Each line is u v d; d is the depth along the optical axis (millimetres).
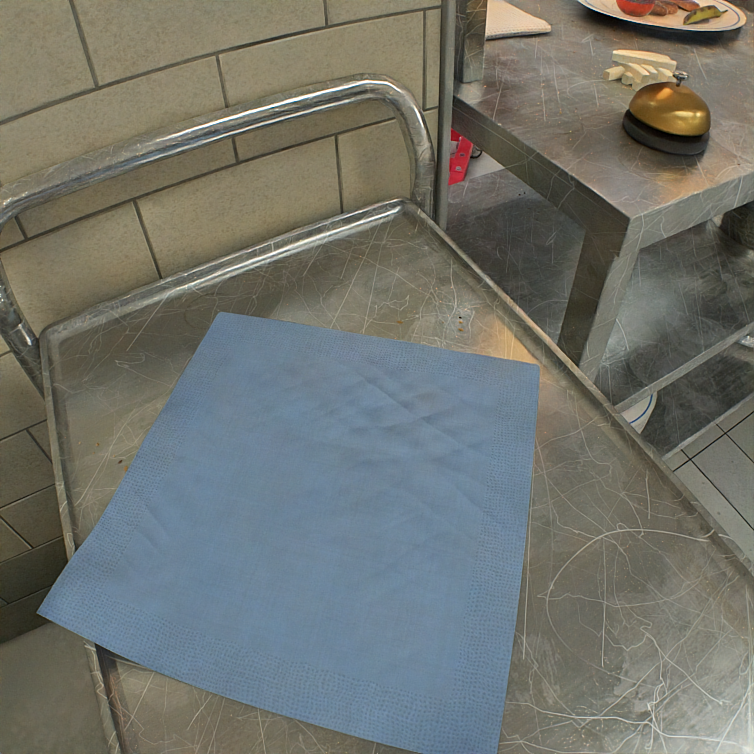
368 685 272
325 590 306
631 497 336
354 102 478
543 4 827
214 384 405
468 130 582
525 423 375
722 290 873
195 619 296
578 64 644
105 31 369
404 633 289
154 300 470
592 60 655
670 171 473
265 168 513
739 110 569
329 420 382
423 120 494
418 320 443
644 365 773
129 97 410
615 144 505
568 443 364
